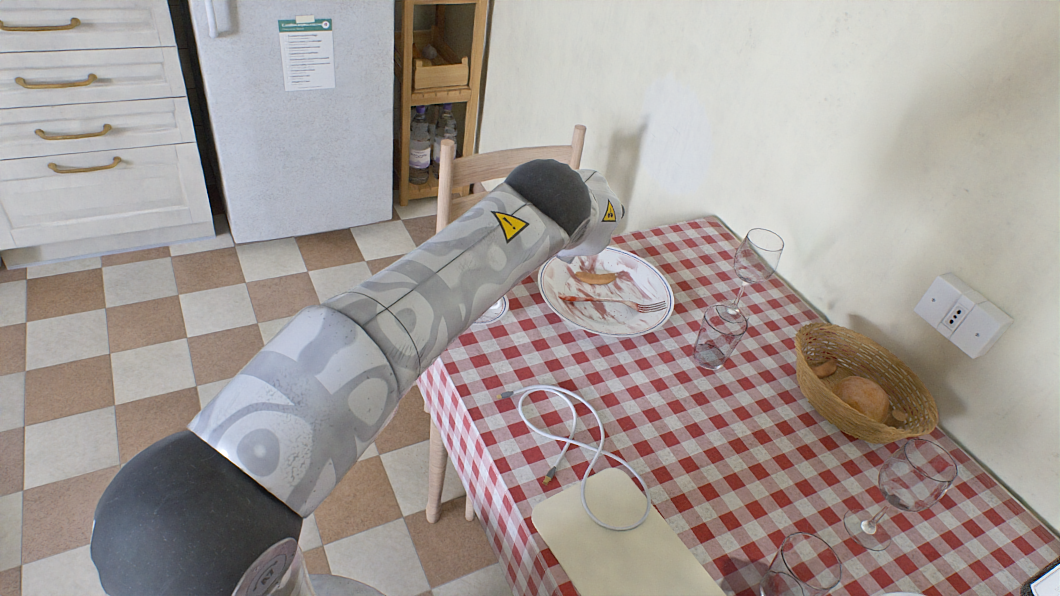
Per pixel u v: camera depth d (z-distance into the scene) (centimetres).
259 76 200.3
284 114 211.0
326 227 245.1
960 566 98.2
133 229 219.6
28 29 169.7
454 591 162.2
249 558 32.5
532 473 99.2
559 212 51.5
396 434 192.1
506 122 245.6
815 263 136.0
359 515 172.8
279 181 225.1
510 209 48.3
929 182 112.2
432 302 41.1
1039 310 101.6
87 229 213.1
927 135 110.9
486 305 45.7
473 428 104.2
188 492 31.7
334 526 169.7
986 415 111.9
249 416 34.2
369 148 232.1
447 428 116.2
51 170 197.4
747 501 101.0
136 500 31.6
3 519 160.0
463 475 113.5
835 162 127.1
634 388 114.2
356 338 36.6
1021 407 106.8
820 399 113.9
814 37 125.7
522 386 111.0
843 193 127.0
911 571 96.5
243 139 210.8
